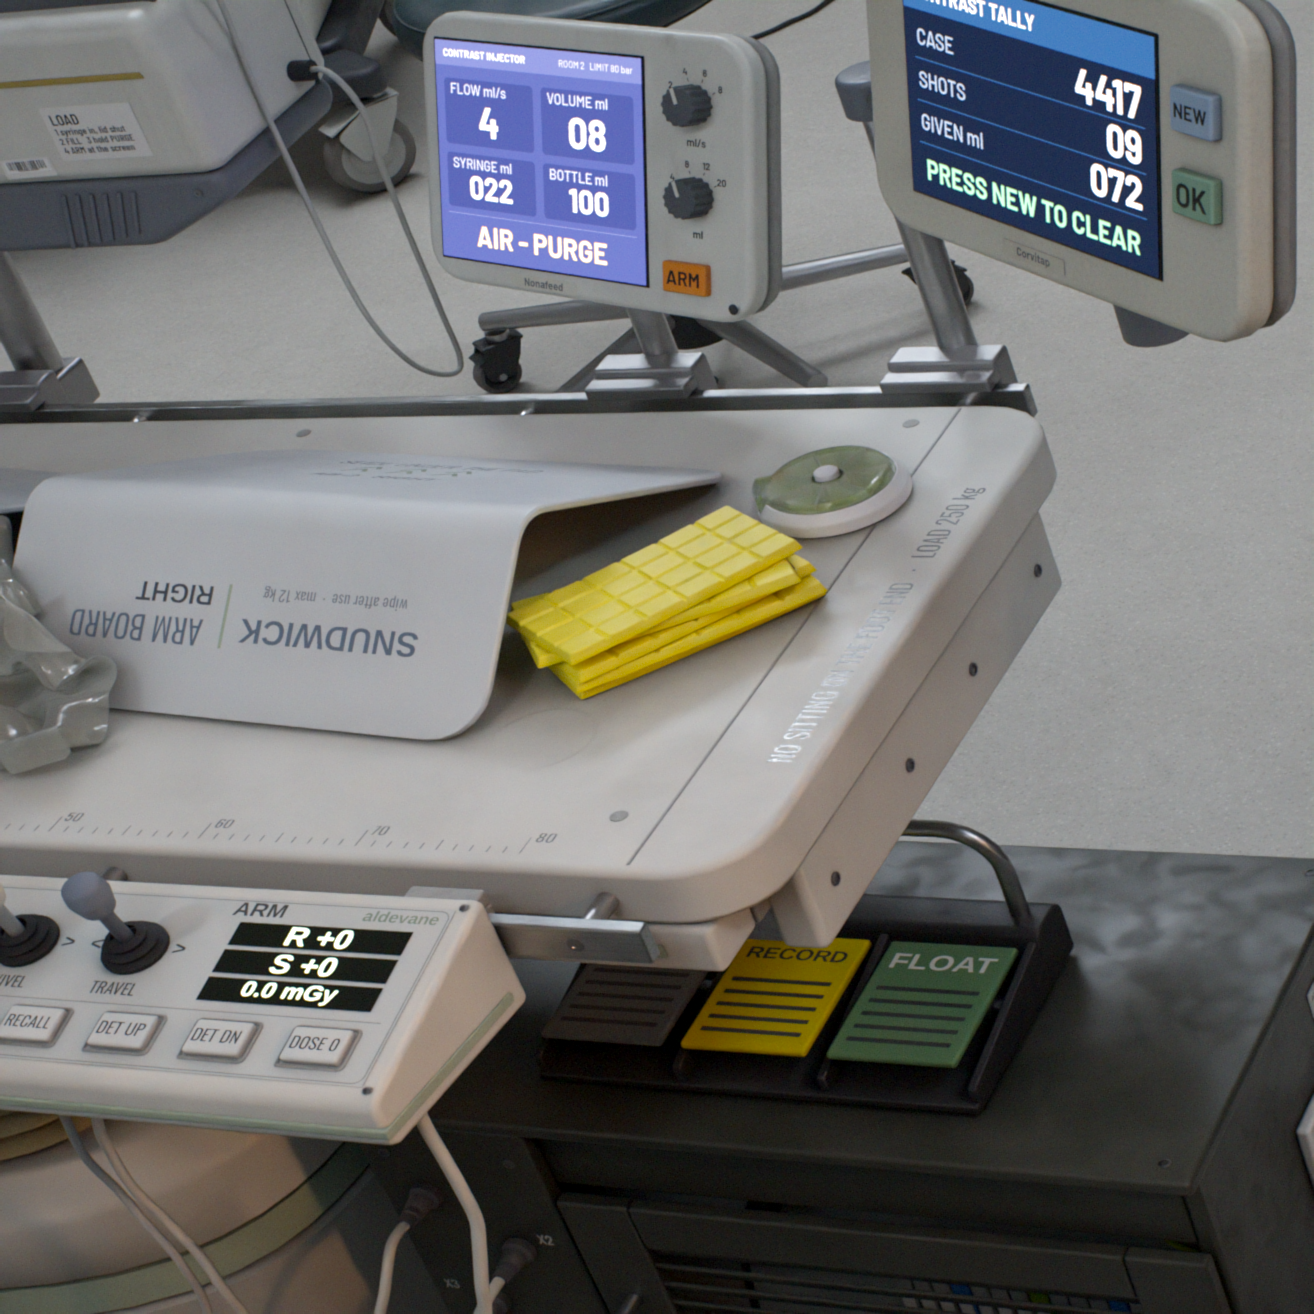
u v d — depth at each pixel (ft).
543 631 6.689
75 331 15.048
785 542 6.739
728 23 16.159
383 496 6.933
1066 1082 7.087
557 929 6.144
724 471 7.330
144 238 7.916
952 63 5.938
